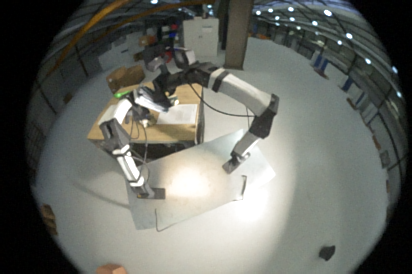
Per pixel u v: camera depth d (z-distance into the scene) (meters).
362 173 1.360
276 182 1.480
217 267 0.773
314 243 0.780
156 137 0.679
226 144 0.735
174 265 0.731
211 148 0.714
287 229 1.054
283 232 1.036
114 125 0.290
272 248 0.907
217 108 2.264
